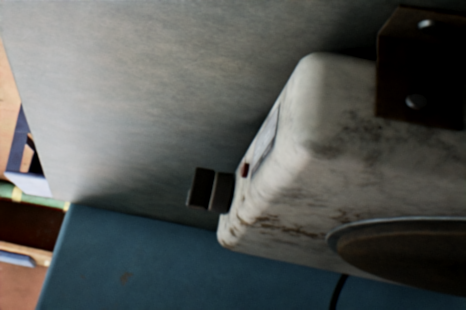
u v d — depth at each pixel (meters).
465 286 0.412
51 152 0.608
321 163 0.295
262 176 0.352
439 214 0.324
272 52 0.358
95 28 0.375
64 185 0.706
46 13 0.371
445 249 0.349
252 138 0.475
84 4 0.354
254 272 0.728
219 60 0.379
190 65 0.392
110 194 0.700
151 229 0.757
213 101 0.431
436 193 0.299
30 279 4.017
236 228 0.441
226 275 0.726
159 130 0.499
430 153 0.282
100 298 0.710
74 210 0.770
